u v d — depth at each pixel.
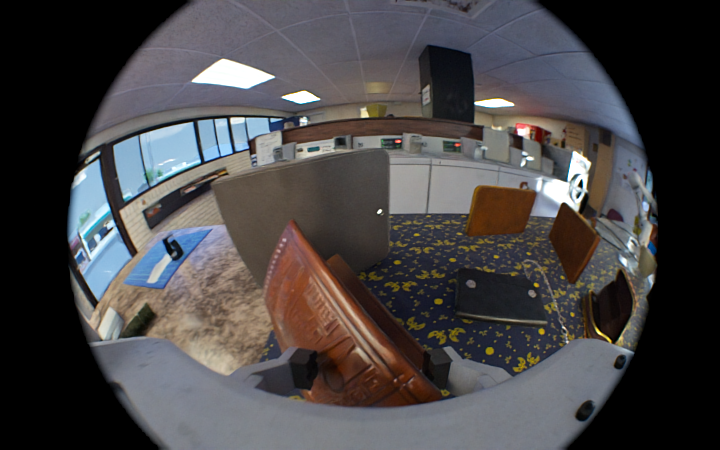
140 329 0.117
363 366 0.066
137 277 0.247
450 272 0.271
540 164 1.484
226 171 2.331
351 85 2.761
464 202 1.437
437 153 1.607
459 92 1.318
